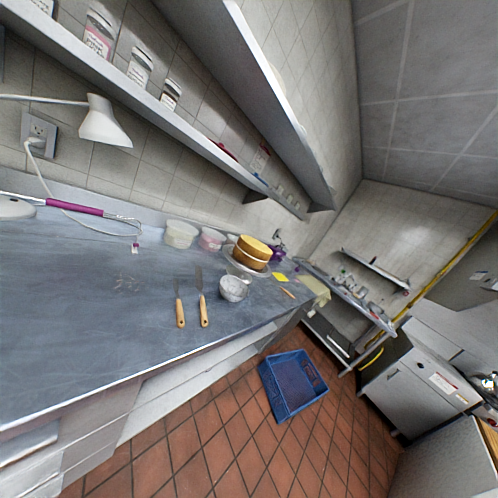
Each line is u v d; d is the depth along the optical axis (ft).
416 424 3.486
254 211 3.885
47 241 1.140
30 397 0.504
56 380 0.577
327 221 7.623
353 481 2.564
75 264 1.108
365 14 2.340
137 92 1.110
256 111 2.161
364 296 6.250
